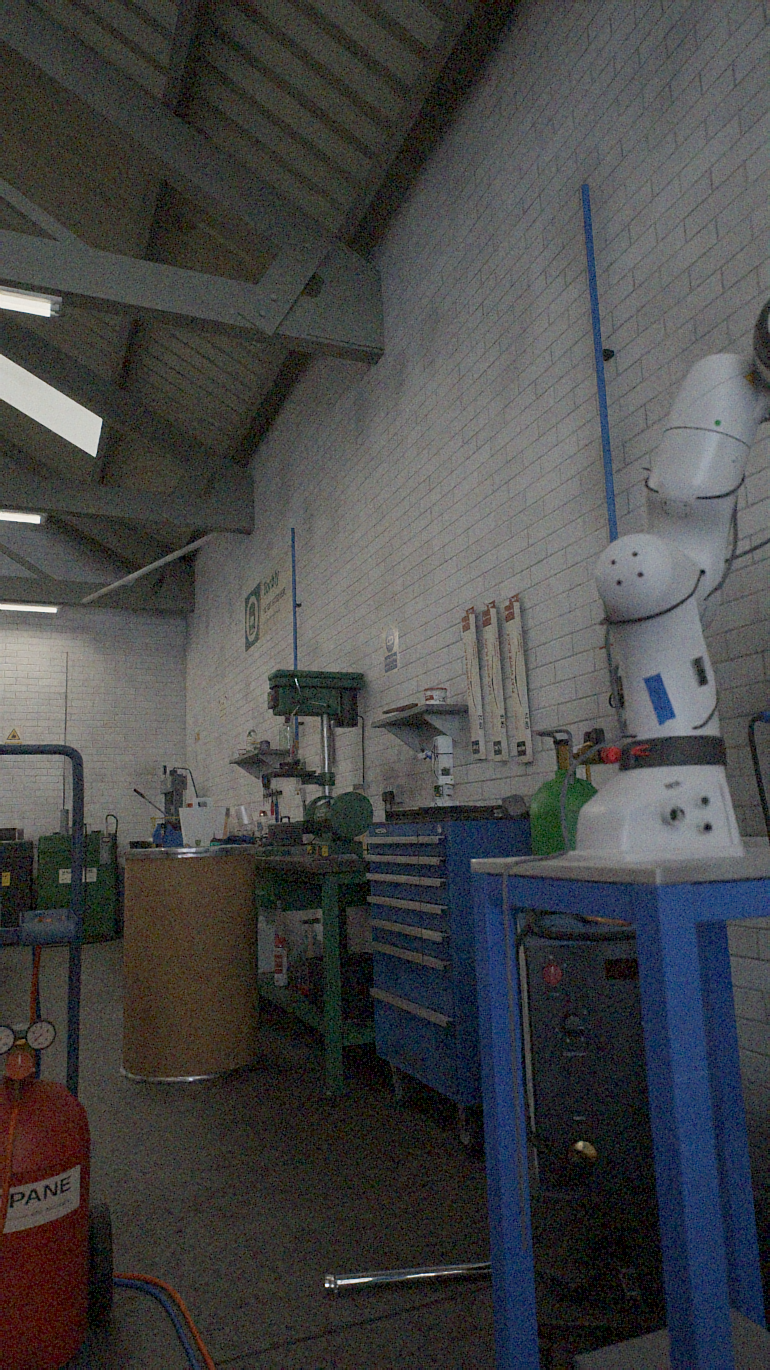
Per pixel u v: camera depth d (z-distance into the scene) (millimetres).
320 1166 2463
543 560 3034
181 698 9814
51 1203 1497
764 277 2144
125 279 4000
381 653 4407
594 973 1502
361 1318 1689
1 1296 1436
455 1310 1704
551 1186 1457
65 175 5193
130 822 9375
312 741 5429
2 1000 5264
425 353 4014
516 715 3112
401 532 4214
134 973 3492
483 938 1109
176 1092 3230
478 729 3376
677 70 2463
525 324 3194
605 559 1016
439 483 3834
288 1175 2407
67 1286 1505
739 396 1031
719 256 2289
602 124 2788
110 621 9641
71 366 6654
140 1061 3412
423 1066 2703
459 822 2603
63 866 8336
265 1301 1763
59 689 9310
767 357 977
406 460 4183
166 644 9848
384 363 4487
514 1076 965
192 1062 3380
